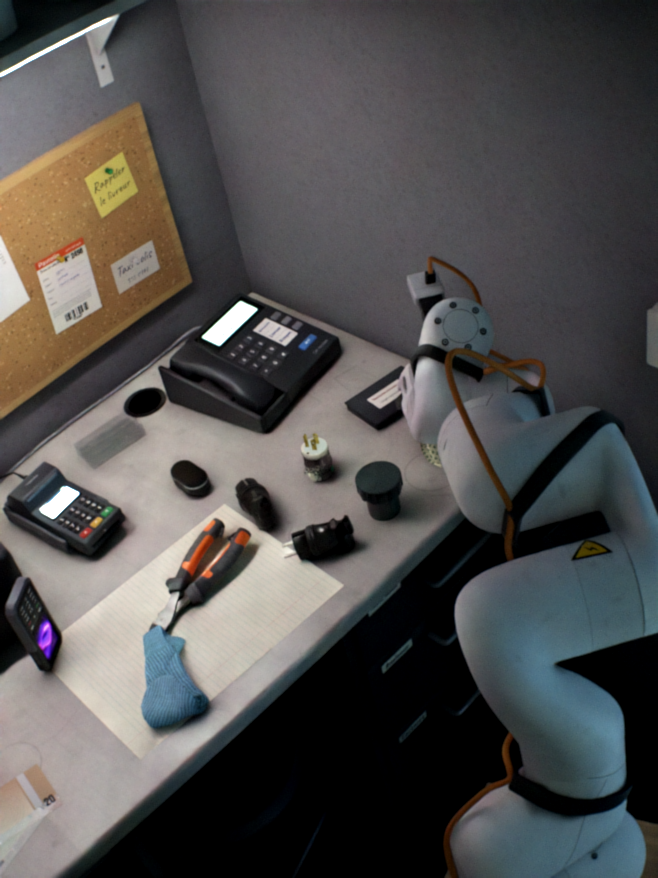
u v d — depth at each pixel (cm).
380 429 152.0
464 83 121.9
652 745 180.6
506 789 82.3
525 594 75.1
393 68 128.7
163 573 138.6
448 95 125.1
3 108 137.5
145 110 155.7
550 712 73.1
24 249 148.4
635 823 89.1
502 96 118.9
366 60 131.2
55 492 147.8
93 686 126.4
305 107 146.0
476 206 134.1
